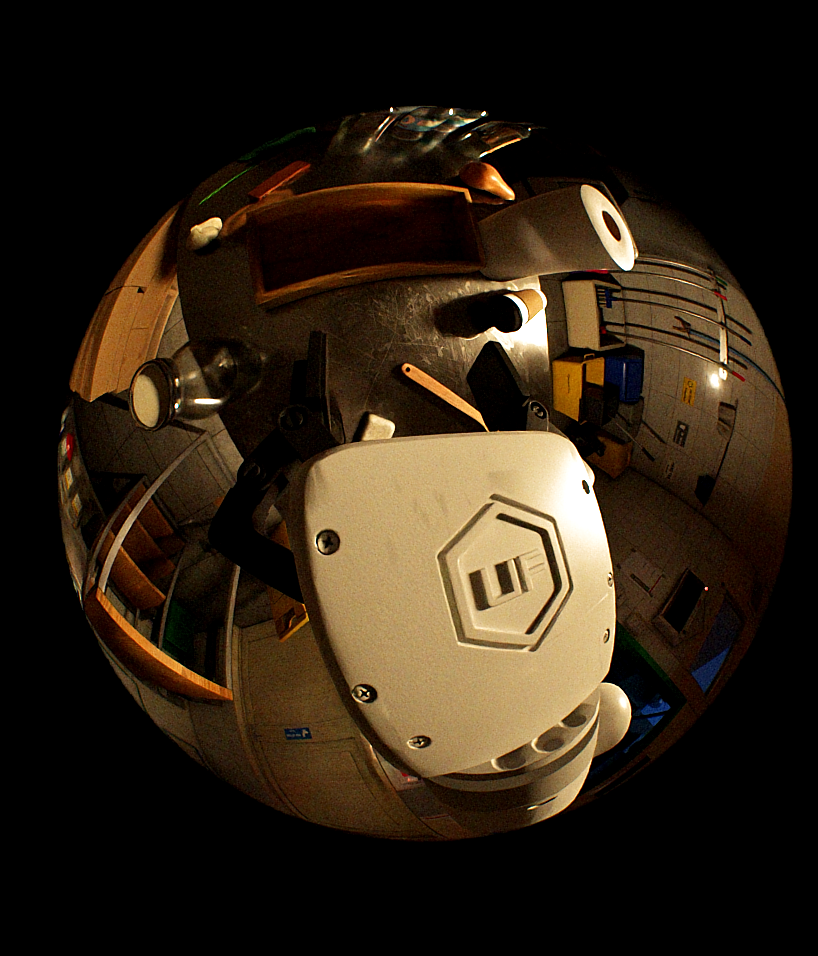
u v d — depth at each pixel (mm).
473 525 56
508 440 69
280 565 59
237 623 1393
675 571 919
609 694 85
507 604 51
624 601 970
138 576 478
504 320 325
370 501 52
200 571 1086
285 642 1336
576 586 57
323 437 70
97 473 440
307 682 1075
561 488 69
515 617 50
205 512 978
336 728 802
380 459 56
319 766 539
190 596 1108
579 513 68
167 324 500
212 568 1121
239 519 60
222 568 1154
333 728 801
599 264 155
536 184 294
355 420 353
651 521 1286
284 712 864
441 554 52
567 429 1767
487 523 57
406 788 418
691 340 744
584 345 1293
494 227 207
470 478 60
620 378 1270
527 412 99
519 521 61
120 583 401
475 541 55
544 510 63
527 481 65
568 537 62
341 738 745
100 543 247
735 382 487
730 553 672
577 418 1427
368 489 53
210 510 989
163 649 763
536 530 61
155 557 683
